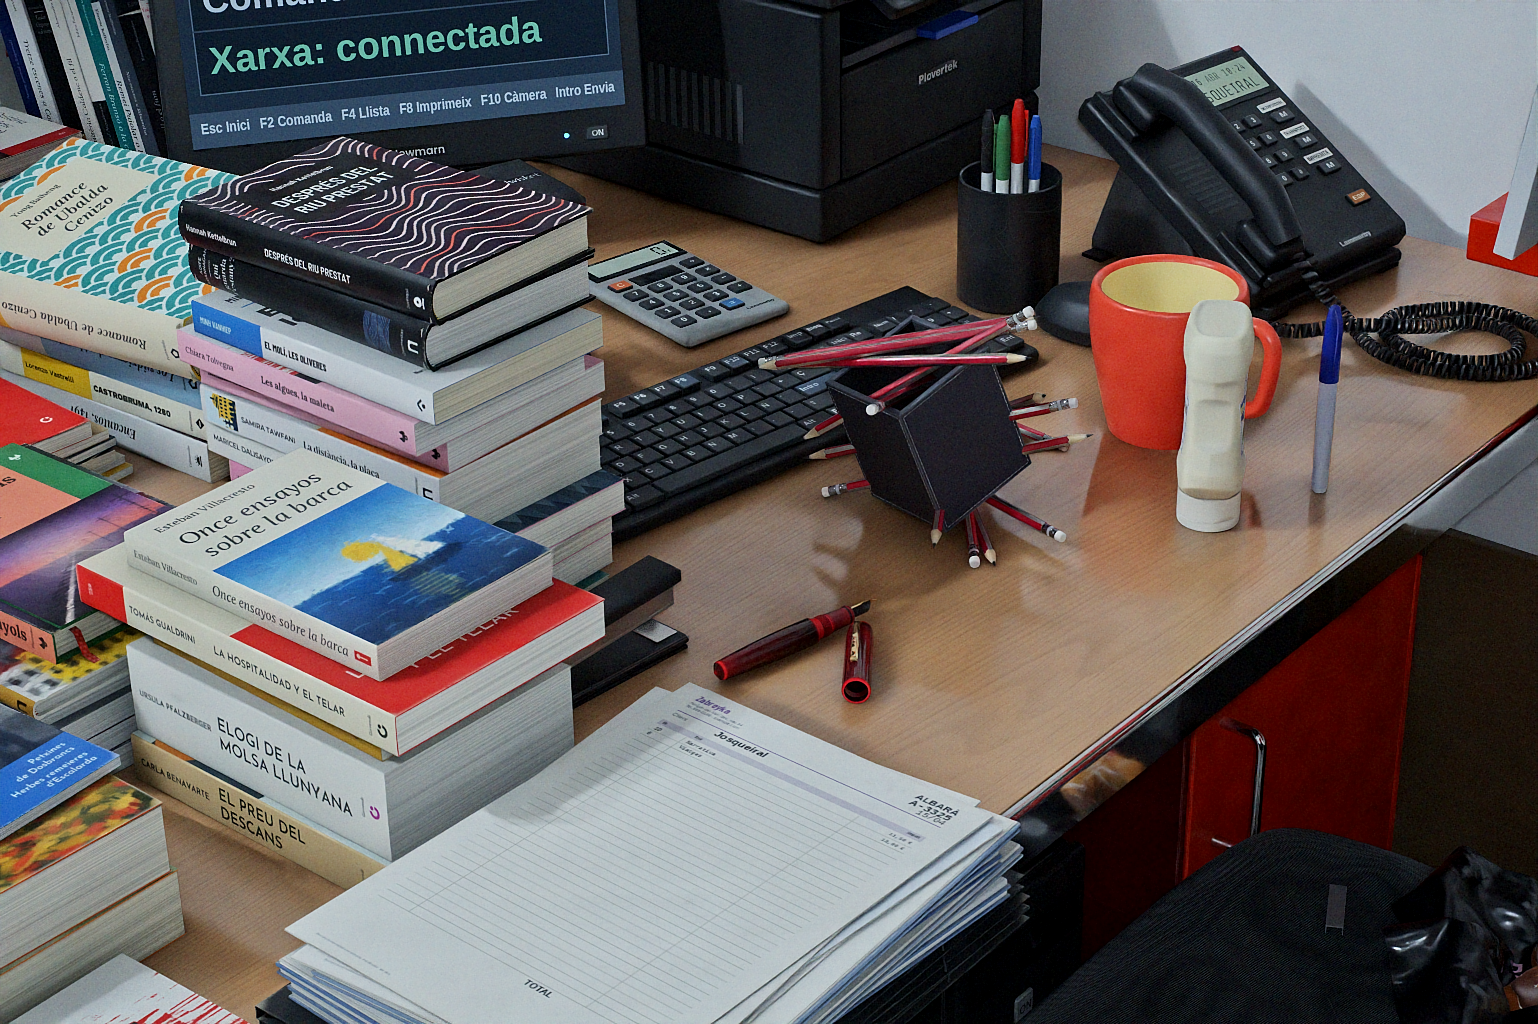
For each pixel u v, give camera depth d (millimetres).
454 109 2205
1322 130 2372
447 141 2212
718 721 1544
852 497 1917
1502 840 2512
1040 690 1693
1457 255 2275
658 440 1946
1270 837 2068
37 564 1658
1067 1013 1883
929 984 1426
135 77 3101
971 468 1850
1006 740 1644
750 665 1706
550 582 1535
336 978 1348
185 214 1700
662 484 1894
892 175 2348
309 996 1382
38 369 2020
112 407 1987
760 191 2318
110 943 1446
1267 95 2288
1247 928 1957
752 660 1707
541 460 1705
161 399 1950
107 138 3177
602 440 1942
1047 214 2155
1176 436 1965
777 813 1464
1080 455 1969
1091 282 2151
